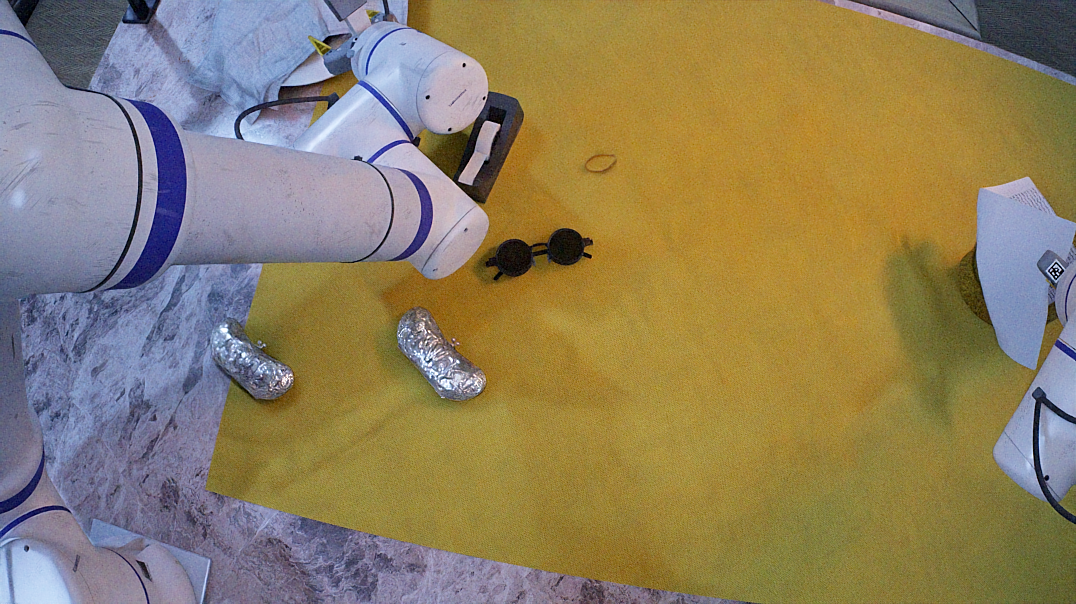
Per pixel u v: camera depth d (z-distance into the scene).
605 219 1.148
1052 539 1.019
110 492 1.016
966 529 1.025
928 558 1.014
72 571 0.713
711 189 1.166
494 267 1.124
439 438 1.053
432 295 1.110
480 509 1.028
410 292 1.111
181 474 1.028
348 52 0.989
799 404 1.076
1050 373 0.686
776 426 1.067
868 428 1.067
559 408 1.069
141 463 1.030
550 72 1.219
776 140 1.194
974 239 1.157
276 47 1.170
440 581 1.000
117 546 0.918
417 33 0.965
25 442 0.718
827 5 1.280
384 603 0.989
